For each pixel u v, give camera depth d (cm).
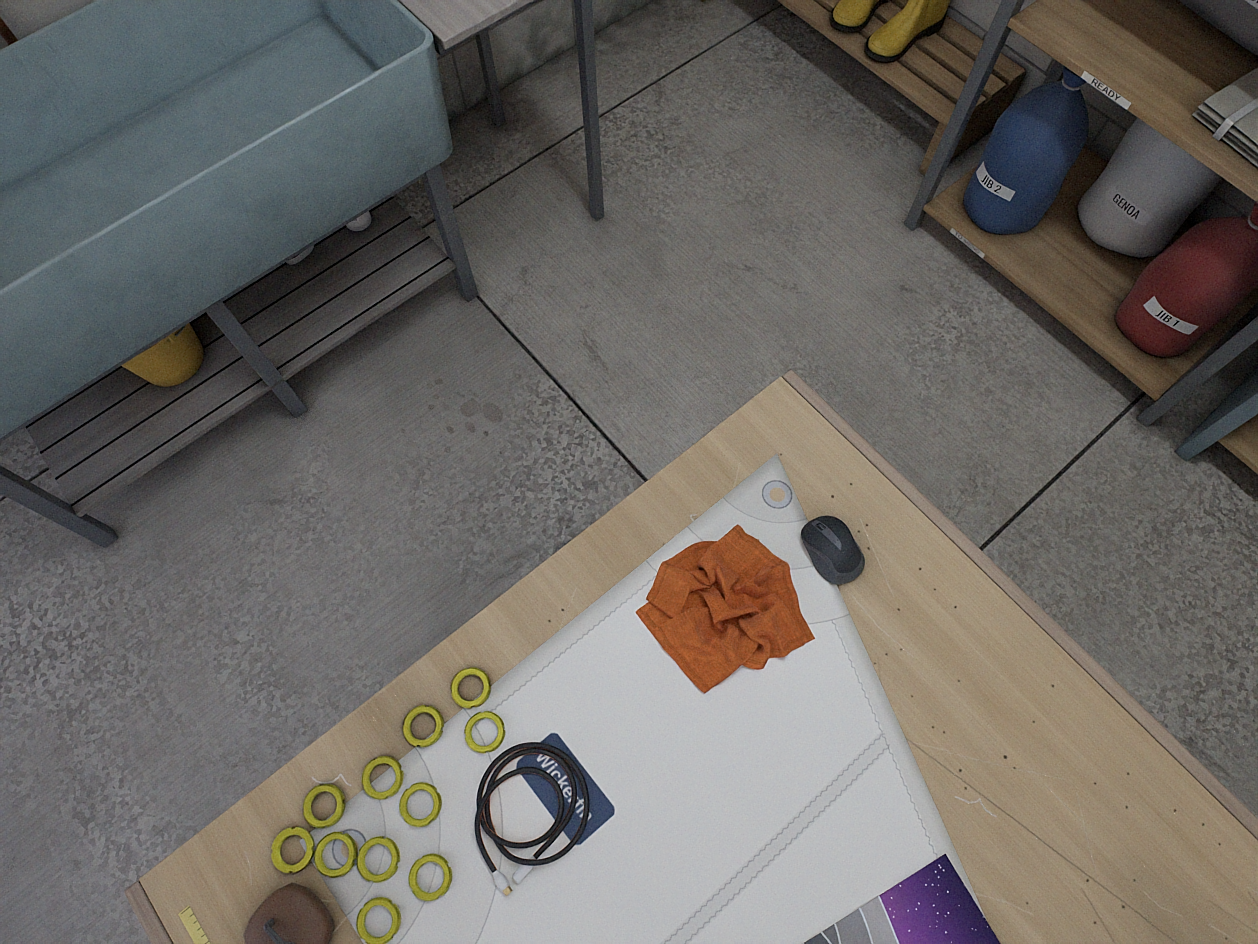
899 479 125.2
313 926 99.1
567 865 104.7
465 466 213.9
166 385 202.7
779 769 109.0
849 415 218.6
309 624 198.0
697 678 113.4
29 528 208.3
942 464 212.8
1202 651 193.2
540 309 232.6
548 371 225.0
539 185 250.3
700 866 104.5
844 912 102.2
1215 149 161.0
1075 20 175.5
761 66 269.2
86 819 180.9
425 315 232.3
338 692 191.6
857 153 254.2
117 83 176.9
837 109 261.5
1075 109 192.9
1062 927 101.2
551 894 103.4
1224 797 106.9
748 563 119.3
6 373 148.0
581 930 101.7
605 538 121.9
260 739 187.6
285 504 210.2
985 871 103.8
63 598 201.0
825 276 236.2
